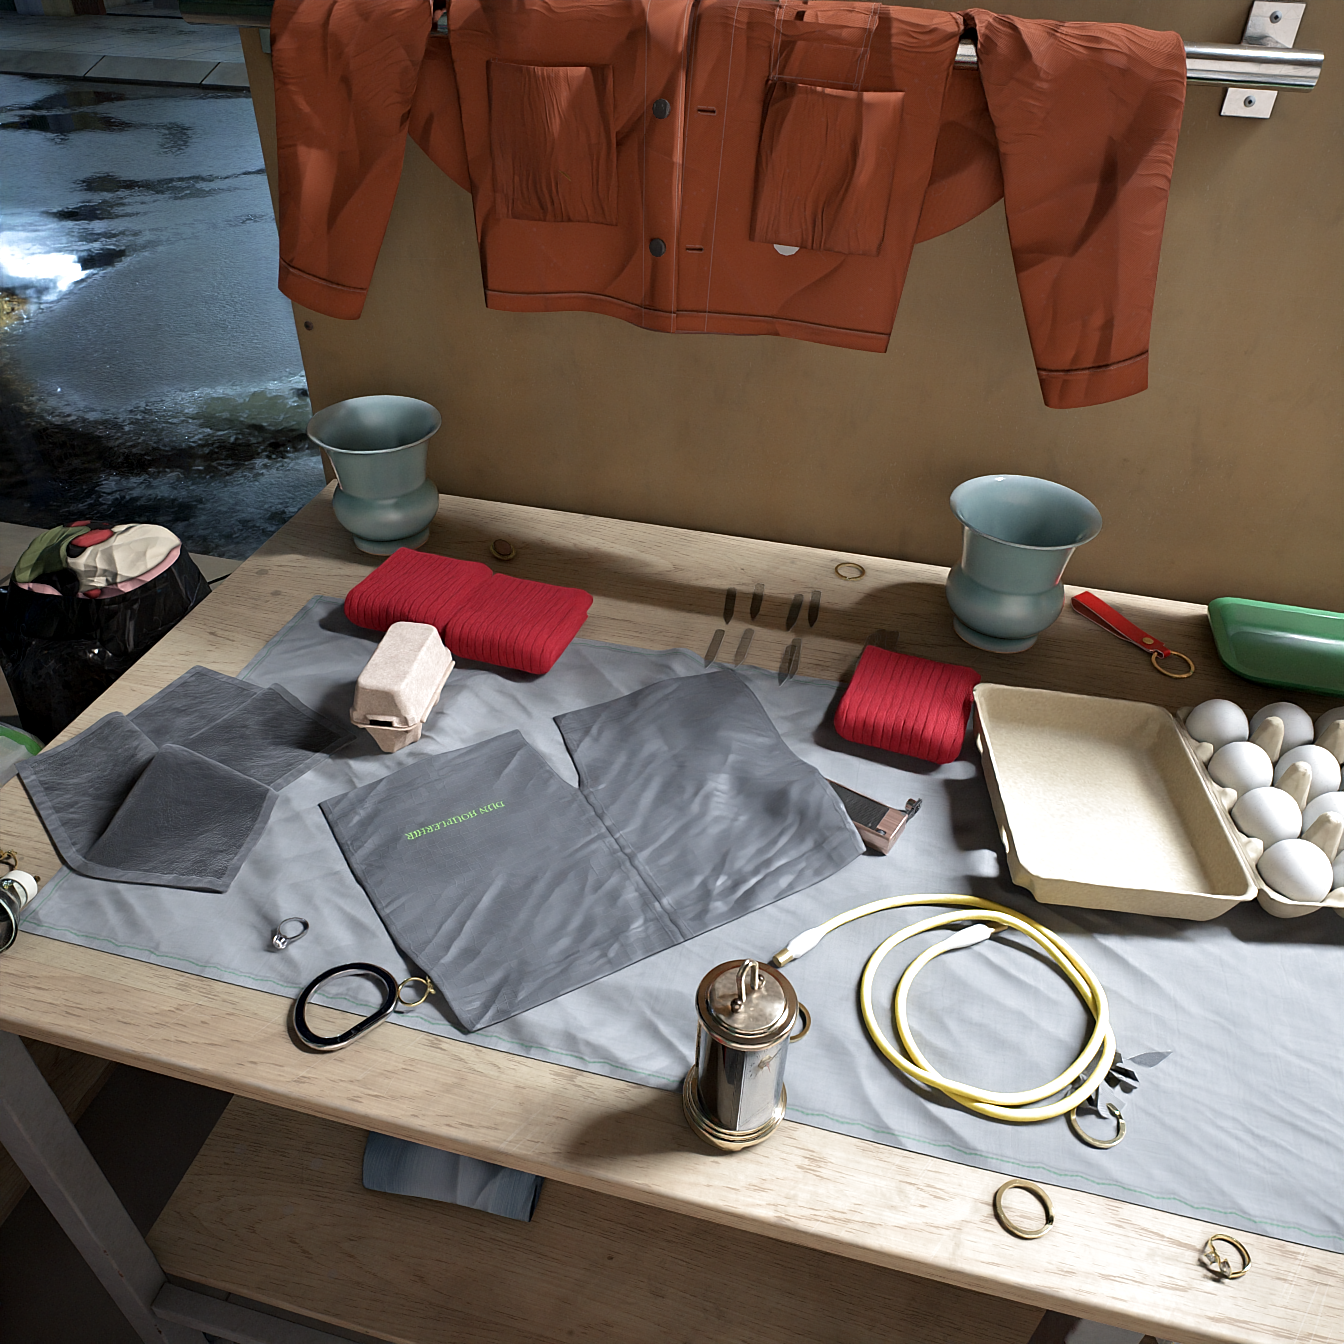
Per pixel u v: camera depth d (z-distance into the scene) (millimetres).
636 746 834
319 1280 1005
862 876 735
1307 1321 515
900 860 748
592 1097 602
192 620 962
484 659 905
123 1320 1172
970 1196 561
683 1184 563
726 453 1058
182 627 953
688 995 656
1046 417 958
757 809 778
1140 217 726
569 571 1039
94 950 674
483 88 792
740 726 846
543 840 753
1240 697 903
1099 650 953
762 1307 995
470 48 777
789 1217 551
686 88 758
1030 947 690
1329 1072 622
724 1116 566
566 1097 602
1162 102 690
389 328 1068
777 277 826
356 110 827
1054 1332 613
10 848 741
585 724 854
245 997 649
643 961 676
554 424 1087
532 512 1130
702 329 853
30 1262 1217
